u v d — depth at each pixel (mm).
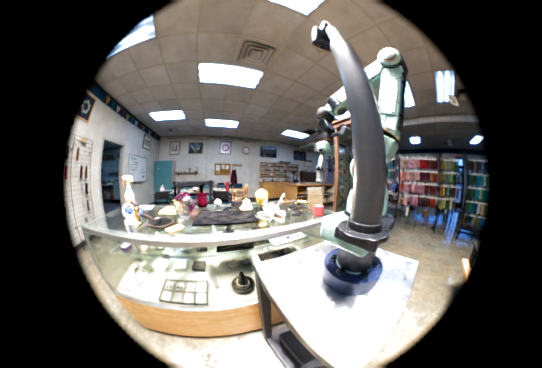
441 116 842
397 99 126
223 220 510
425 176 1500
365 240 120
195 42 645
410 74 636
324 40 158
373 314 99
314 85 1890
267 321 324
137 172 2363
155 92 1299
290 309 165
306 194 4649
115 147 2336
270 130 4684
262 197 745
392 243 1461
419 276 514
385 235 117
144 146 2623
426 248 877
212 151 5026
